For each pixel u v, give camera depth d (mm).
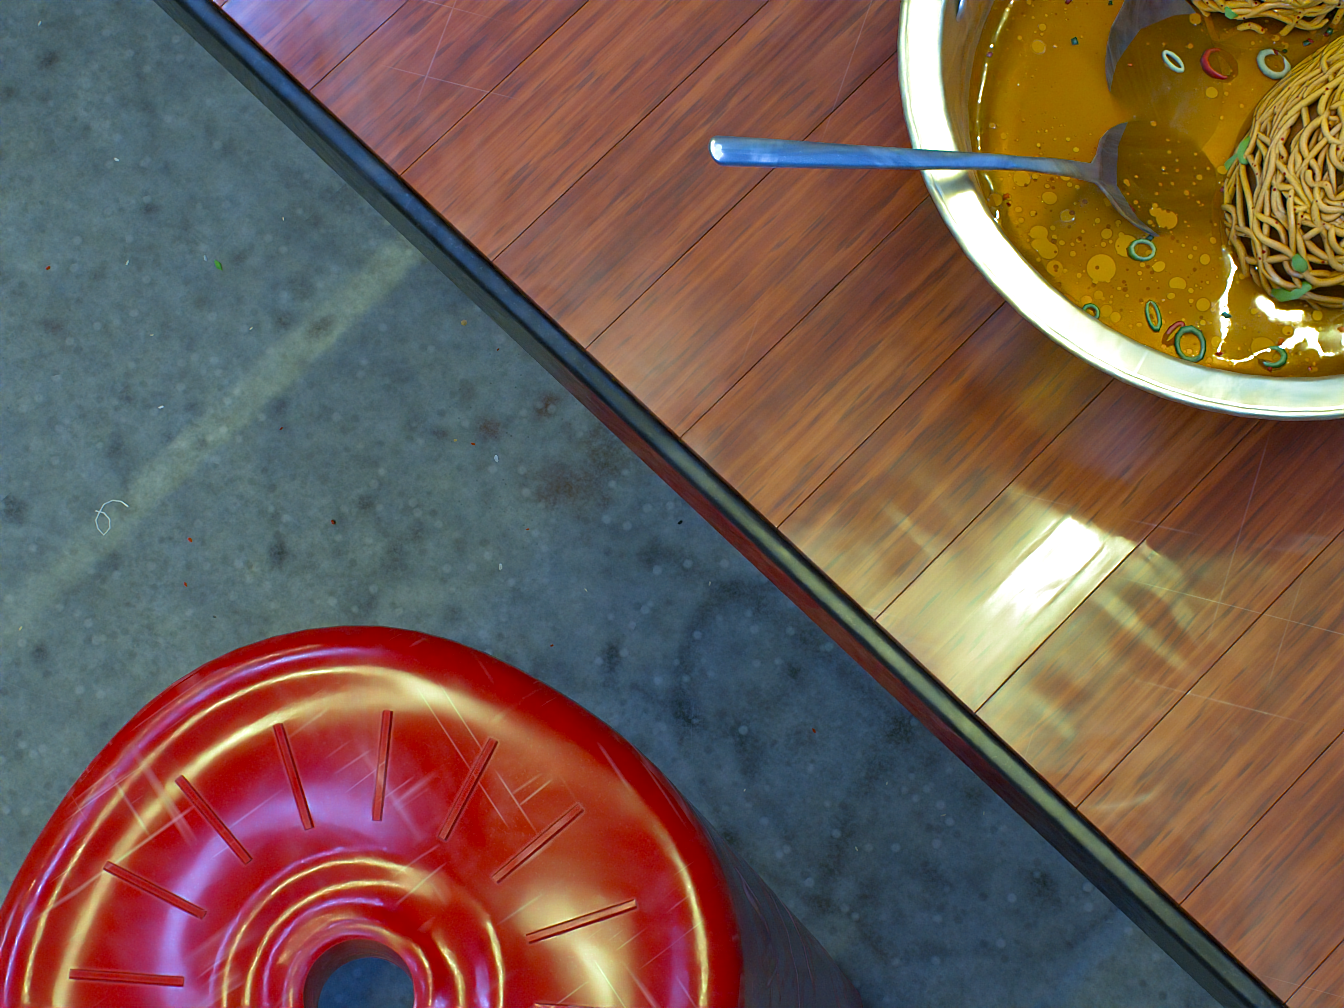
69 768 1720
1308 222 969
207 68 1835
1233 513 991
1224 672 977
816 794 1717
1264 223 976
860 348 1006
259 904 1238
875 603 983
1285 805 965
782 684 1734
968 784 1718
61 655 1737
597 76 1032
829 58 1034
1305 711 973
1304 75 988
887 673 983
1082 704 974
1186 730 972
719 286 1012
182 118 1826
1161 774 968
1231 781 967
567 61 1033
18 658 1737
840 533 989
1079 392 1002
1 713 1728
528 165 1023
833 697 1732
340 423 1775
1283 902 957
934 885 1703
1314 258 972
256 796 1252
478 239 1016
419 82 1031
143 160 1819
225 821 1249
